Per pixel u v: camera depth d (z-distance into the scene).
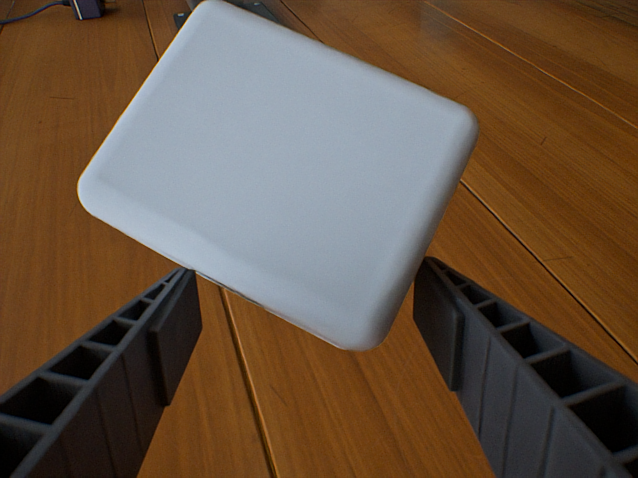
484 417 0.076
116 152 0.092
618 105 0.406
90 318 0.245
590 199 0.311
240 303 0.251
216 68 0.096
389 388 0.213
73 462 0.054
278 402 0.209
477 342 0.078
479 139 0.367
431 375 0.218
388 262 0.086
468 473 0.186
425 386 0.214
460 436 0.197
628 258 0.271
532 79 0.445
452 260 0.272
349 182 0.090
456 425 0.200
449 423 0.201
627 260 0.269
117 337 0.084
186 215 0.088
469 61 0.477
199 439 0.197
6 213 0.309
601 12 2.750
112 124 0.393
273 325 0.240
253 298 0.089
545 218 0.297
